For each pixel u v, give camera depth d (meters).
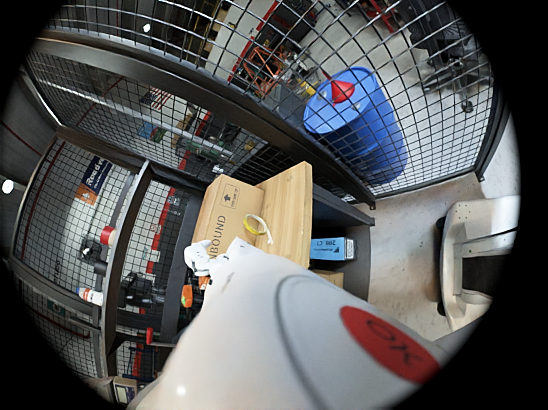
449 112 0.430
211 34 6.869
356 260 0.729
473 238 0.156
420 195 0.590
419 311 0.330
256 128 0.446
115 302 0.413
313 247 0.819
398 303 0.459
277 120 0.411
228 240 0.462
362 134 0.538
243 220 0.463
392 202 0.754
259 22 3.439
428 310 0.290
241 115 0.404
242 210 0.518
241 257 0.083
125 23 1.933
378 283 0.627
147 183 0.705
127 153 0.765
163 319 0.547
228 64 5.193
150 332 0.357
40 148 1.320
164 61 0.255
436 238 0.430
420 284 0.407
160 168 0.890
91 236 2.117
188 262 0.124
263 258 0.073
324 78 1.932
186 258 0.129
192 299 0.588
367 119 0.477
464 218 0.209
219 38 4.099
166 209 3.395
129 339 0.378
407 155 0.714
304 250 0.333
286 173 0.502
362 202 0.879
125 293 0.633
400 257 0.583
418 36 0.315
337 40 1.864
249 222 0.520
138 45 0.212
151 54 0.232
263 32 3.782
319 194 0.502
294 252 0.341
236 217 0.499
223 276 0.070
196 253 0.127
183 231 0.799
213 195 0.500
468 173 0.293
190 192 0.889
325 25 2.525
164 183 0.810
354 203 0.920
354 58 1.399
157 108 3.923
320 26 2.797
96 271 0.380
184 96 0.362
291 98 0.876
